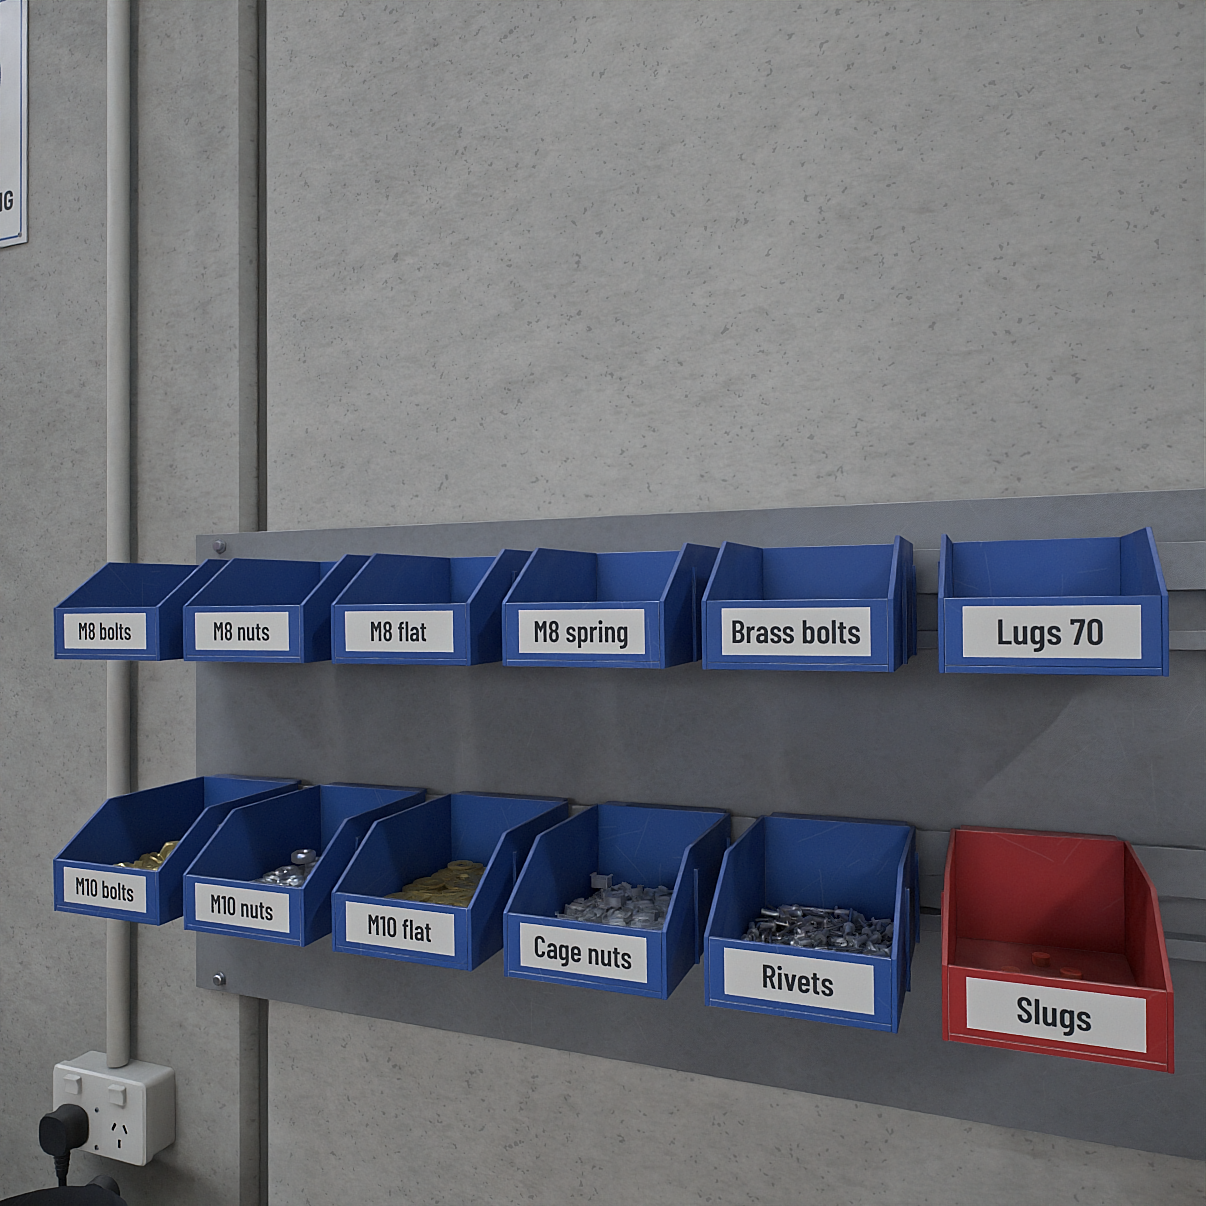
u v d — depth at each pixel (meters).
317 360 0.867
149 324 0.940
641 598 0.723
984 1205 0.659
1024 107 0.656
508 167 0.799
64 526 0.978
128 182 0.936
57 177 0.987
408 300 0.833
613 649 0.570
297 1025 0.868
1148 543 0.503
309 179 0.872
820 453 0.704
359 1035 0.844
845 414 0.697
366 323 0.848
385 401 0.840
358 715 0.836
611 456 0.763
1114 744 0.625
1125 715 0.622
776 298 0.716
